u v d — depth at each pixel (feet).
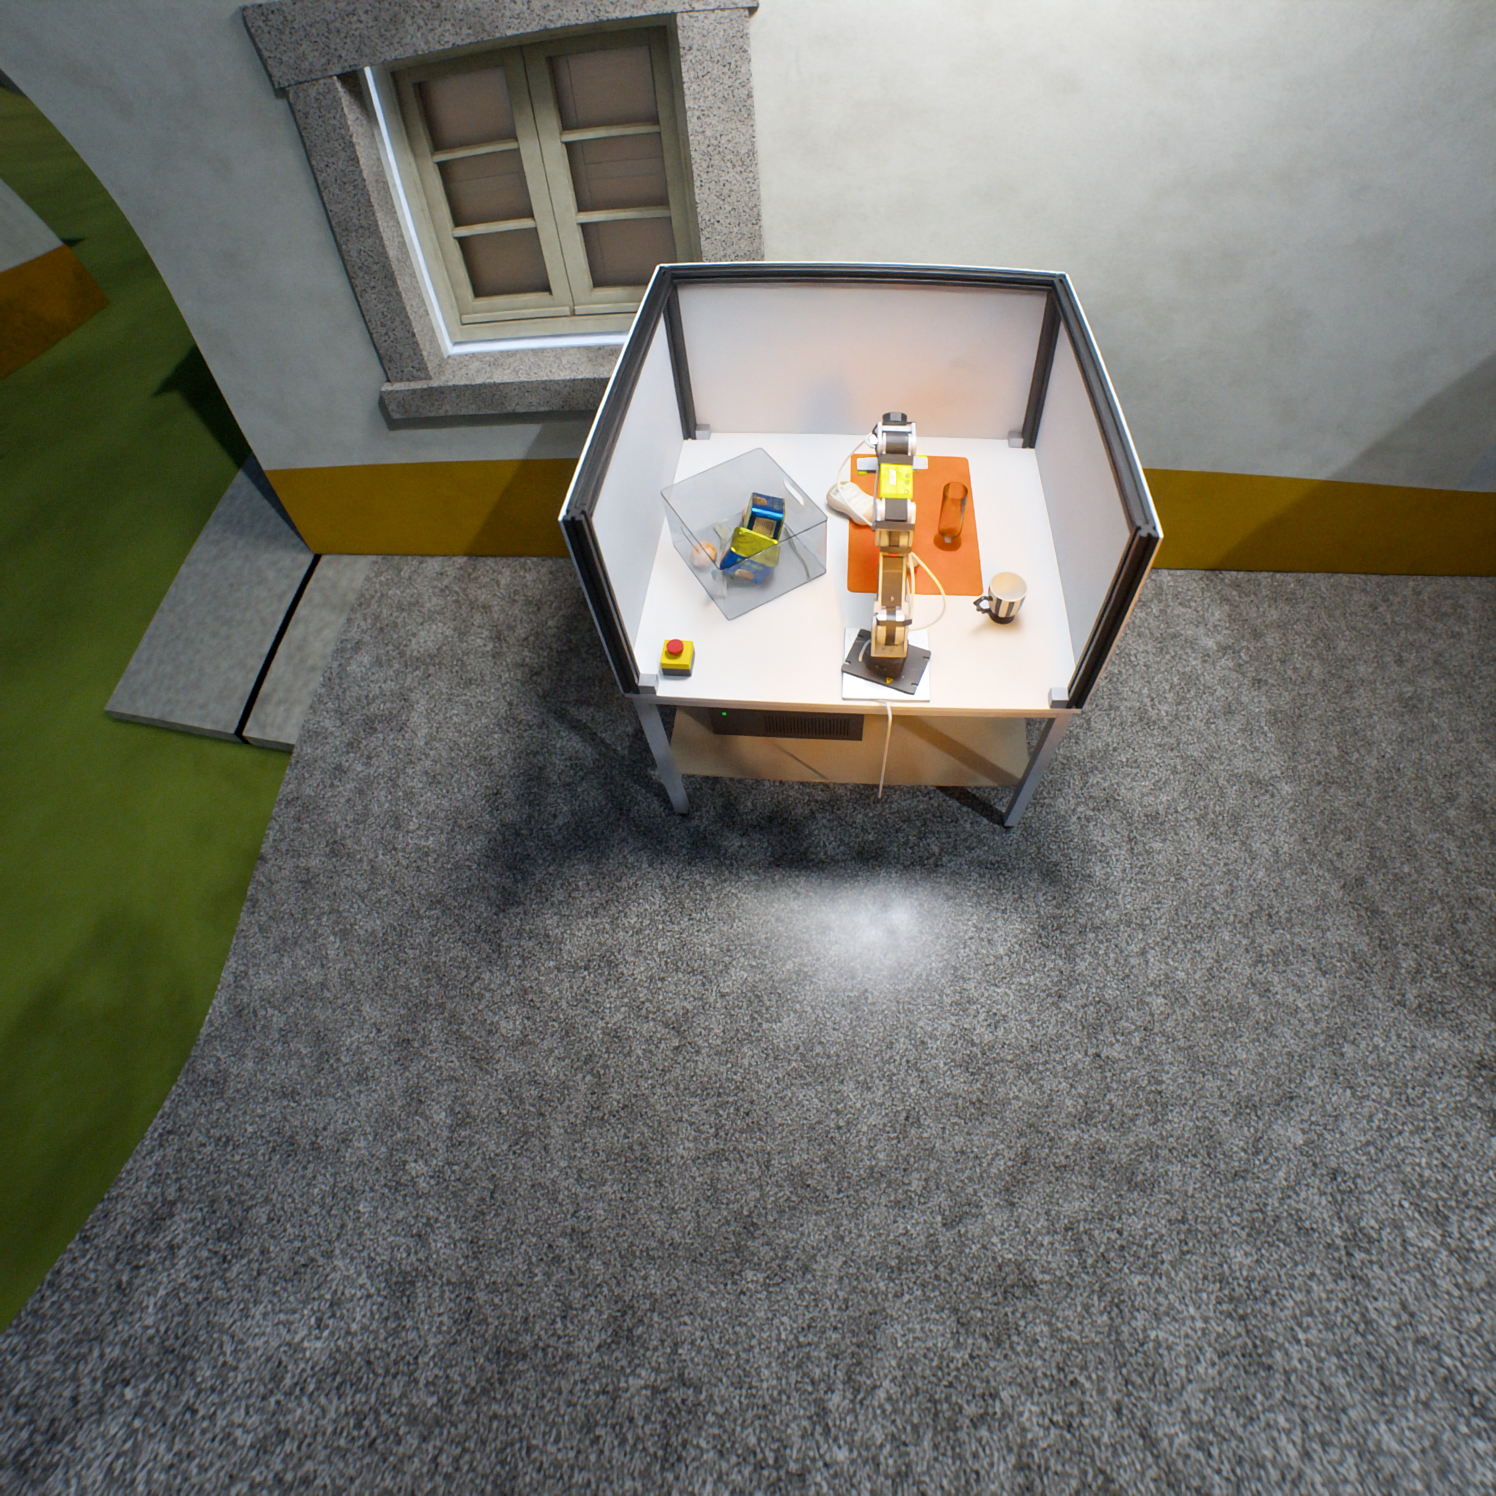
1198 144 5.564
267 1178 5.464
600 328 8.262
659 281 6.471
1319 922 6.523
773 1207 5.381
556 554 10.320
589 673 9.171
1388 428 7.505
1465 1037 5.694
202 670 9.411
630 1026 6.561
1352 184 5.530
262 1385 4.793
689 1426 4.478
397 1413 4.633
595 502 4.869
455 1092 6.050
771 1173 5.597
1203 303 6.773
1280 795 7.530
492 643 9.516
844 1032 6.461
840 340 7.089
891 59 5.417
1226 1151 5.299
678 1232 5.242
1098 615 5.091
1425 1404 4.569
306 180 6.257
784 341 7.149
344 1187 5.413
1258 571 9.586
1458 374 6.805
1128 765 7.997
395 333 7.648
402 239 7.114
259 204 6.414
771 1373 4.598
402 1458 4.537
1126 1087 5.802
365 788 8.239
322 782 8.283
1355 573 9.442
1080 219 6.324
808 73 5.571
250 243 6.758
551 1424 4.530
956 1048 6.273
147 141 5.857
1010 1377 4.541
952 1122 5.805
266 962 6.787
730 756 7.531
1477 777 7.282
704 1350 4.688
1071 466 6.303
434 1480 4.476
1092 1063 6.009
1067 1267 4.889
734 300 6.853
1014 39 5.151
